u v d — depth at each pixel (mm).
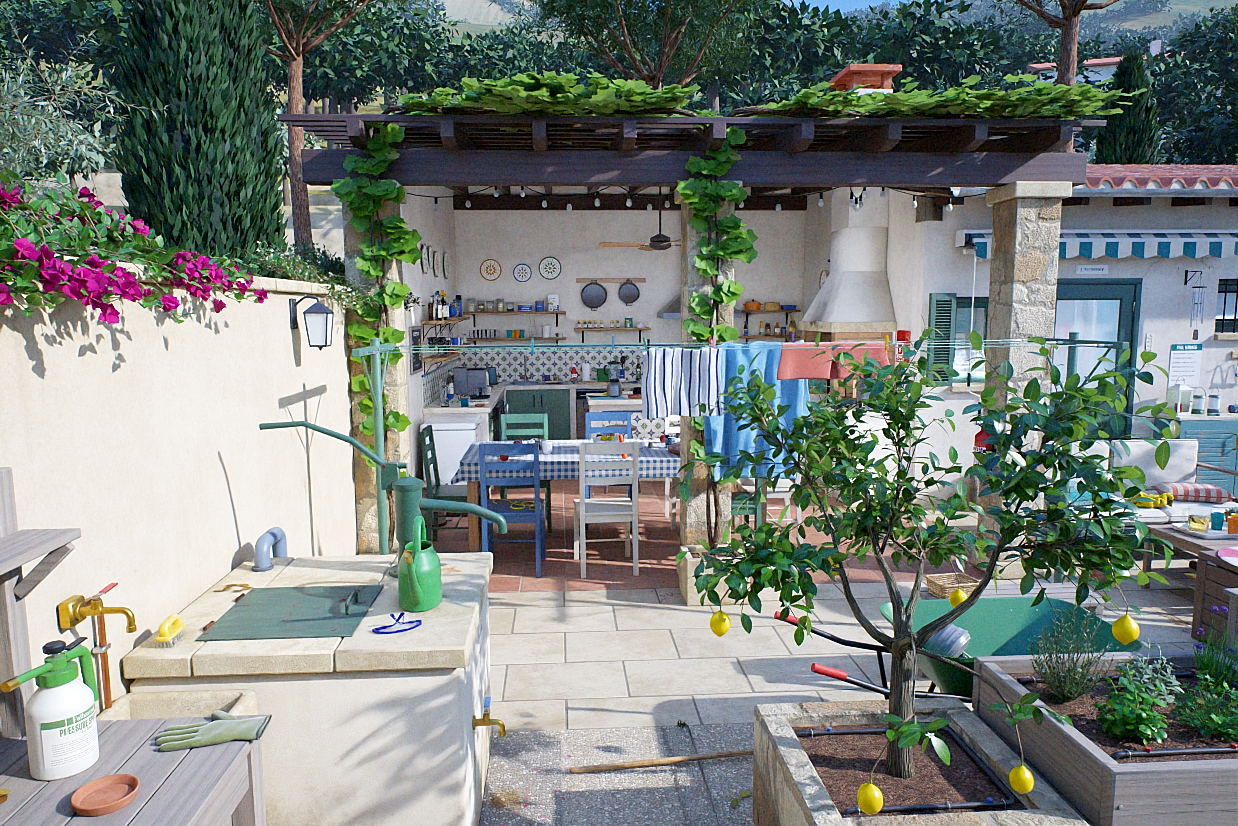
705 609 5040
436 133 5510
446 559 3350
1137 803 2203
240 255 9061
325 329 4018
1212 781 2209
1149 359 2108
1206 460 7343
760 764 2813
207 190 8724
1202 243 7224
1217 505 6000
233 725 1881
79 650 1770
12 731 1870
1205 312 7510
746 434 4572
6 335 1950
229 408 3259
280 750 2501
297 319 4123
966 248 7299
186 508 2873
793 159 5205
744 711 3758
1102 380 2118
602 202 10484
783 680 4068
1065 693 2625
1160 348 7526
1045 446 2201
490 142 6000
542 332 10596
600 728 3617
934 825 2206
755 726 2879
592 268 10668
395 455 5211
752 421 2621
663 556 6130
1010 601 3579
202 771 1723
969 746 2685
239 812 1927
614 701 3863
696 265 5087
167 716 2394
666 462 5955
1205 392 7488
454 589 2988
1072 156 5314
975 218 7271
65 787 1668
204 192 8691
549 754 3392
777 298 10868
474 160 5085
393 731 2515
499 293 10634
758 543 2260
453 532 6842
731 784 3185
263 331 3646
